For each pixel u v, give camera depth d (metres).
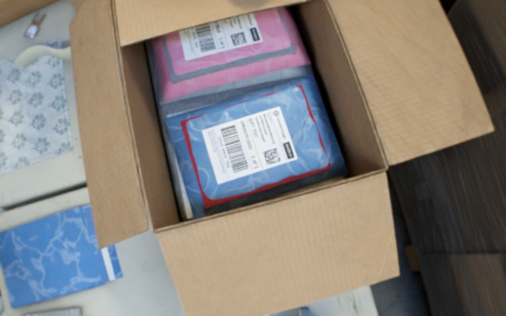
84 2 0.642
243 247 0.511
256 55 0.652
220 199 0.634
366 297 0.745
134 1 0.578
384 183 0.510
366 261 0.529
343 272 0.529
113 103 0.555
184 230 0.501
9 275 0.763
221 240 0.507
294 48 0.655
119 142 0.542
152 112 0.704
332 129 0.670
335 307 0.743
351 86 0.560
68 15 0.911
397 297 1.433
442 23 0.511
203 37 0.661
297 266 0.522
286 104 0.660
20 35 0.906
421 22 0.520
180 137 0.662
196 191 0.642
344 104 0.617
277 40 0.658
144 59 0.751
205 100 0.699
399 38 0.525
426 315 1.411
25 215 0.802
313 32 0.679
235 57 0.650
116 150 0.548
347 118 0.621
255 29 0.664
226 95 0.700
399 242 1.481
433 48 0.510
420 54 0.514
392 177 1.421
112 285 0.765
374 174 0.515
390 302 1.430
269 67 0.672
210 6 0.569
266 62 0.663
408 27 0.524
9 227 0.797
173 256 0.507
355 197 0.510
